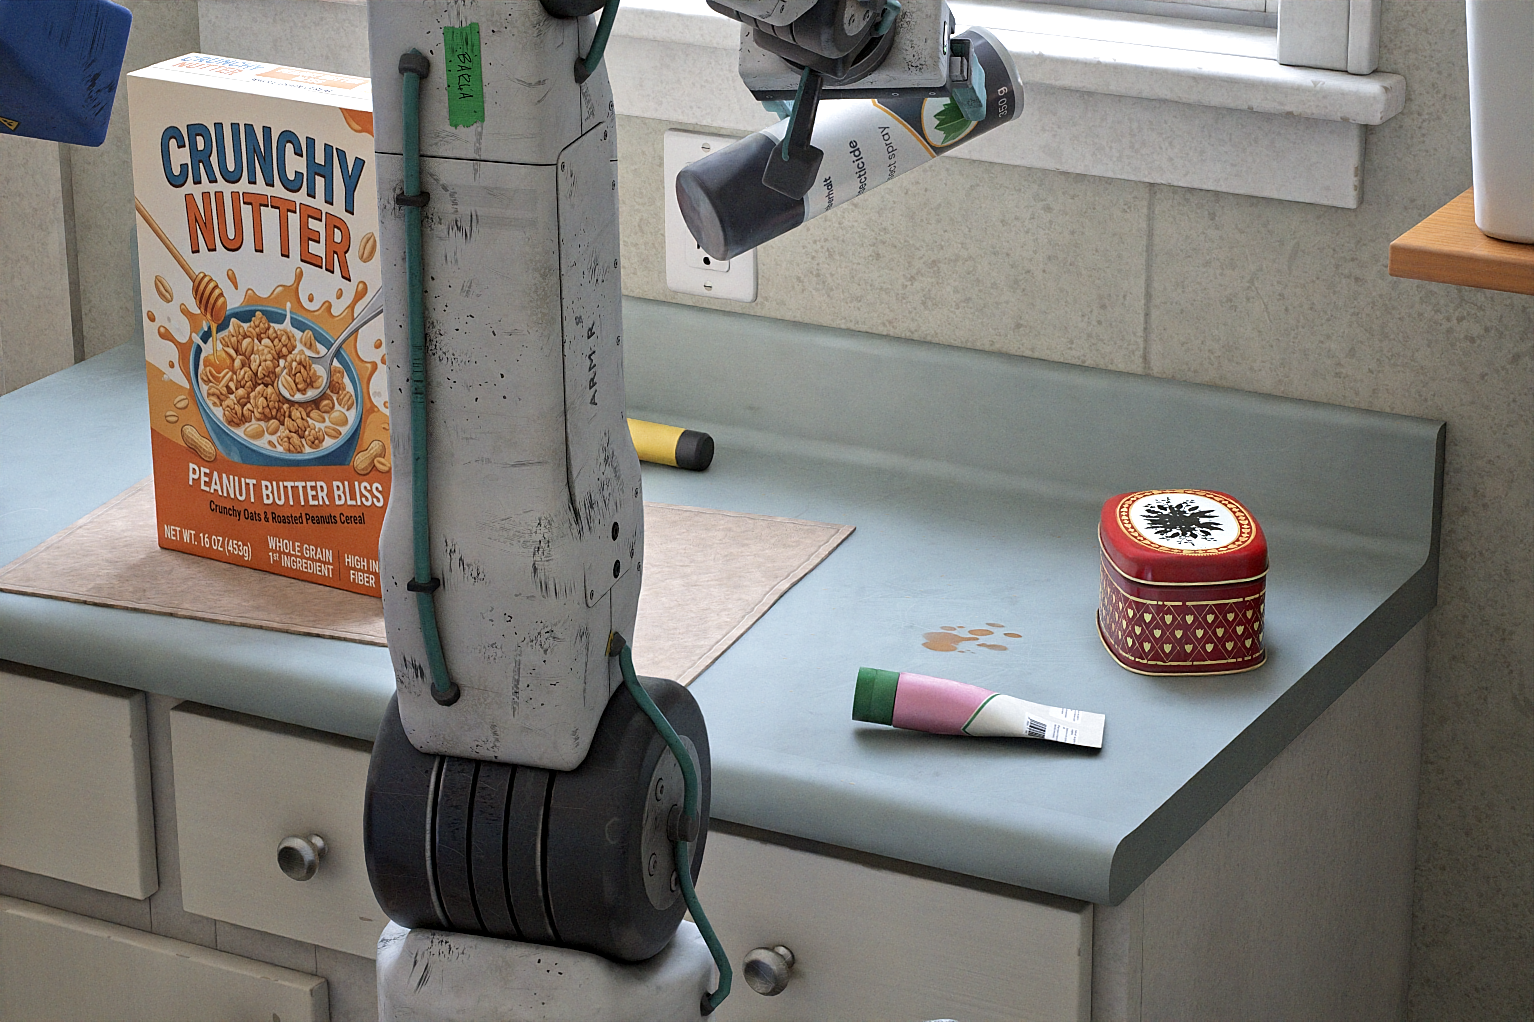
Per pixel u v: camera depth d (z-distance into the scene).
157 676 2.289
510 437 1.634
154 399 2.391
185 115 2.308
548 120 1.588
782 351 2.581
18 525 2.479
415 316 1.620
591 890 1.700
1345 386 2.408
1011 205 2.484
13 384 2.932
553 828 1.699
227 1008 2.374
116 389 2.740
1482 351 2.356
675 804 1.751
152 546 2.433
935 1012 2.112
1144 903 2.071
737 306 2.610
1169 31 2.434
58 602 2.349
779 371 2.587
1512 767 2.432
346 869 2.291
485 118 1.585
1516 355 2.346
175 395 2.381
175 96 2.308
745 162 2.178
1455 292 2.353
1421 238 2.132
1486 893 2.468
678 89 2.564
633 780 1.699
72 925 2.420
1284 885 2.267
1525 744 2.423
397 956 1.758
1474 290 2.346
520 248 1.601
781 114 2.220
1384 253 2.368
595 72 1.634
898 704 2.132
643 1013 1.736
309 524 2.353
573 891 1.703
